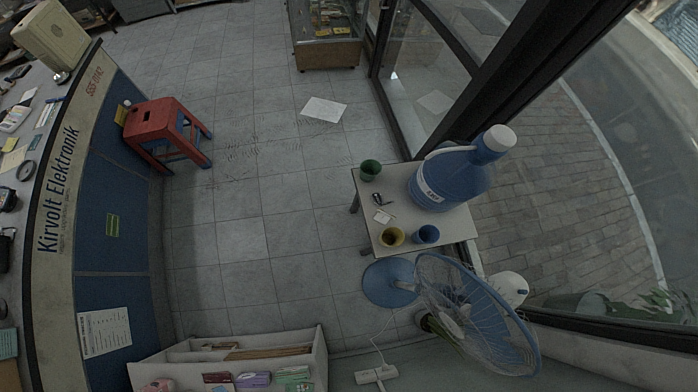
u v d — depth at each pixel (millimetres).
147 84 1833
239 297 1316
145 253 1184
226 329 1241
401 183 957
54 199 673
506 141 507
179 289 1296
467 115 950
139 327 945
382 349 1192
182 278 1321
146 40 2079
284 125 1734
